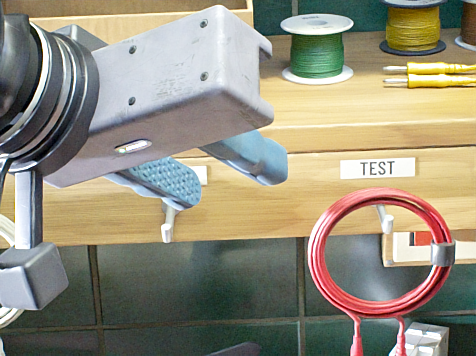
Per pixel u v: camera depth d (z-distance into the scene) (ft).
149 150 1.743
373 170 2.636
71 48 1.712
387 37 3.145
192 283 3.661
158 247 3.611
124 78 1.678
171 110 1.620
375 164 2.631
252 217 2.678
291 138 2.605
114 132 1.681
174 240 2.697
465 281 3.674
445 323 3.732
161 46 1.656
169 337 3.736
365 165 2.631
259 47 1.689
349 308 2.696
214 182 2.643
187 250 3.616
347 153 2.621
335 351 3.765
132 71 1.673
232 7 3.026
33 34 1.676
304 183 2.647
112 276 3.647
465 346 3.766
